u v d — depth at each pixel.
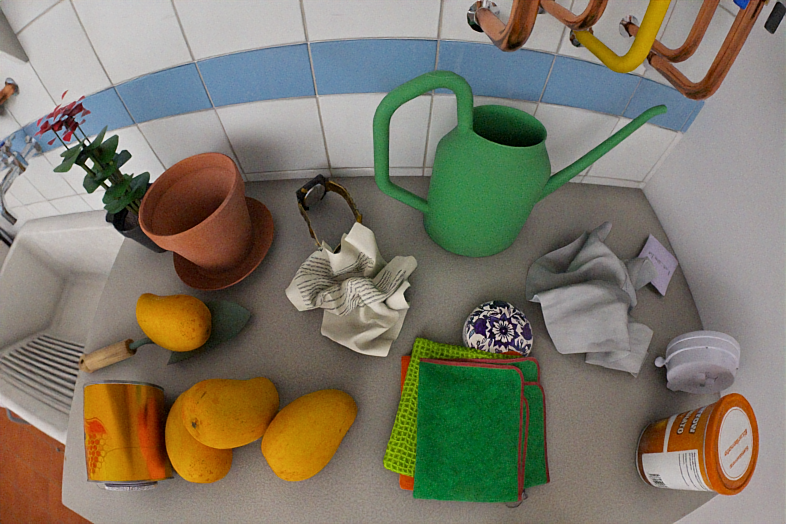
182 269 0.383
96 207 0.527
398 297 0.319
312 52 0.310
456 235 0.375
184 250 0.311
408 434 0.270
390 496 0.256
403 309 0.359
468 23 0.277
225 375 0.324
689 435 0.180
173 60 0.294
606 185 0.484
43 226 0.519
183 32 0.267
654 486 0.213
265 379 0.301
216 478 0.226
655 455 0.215
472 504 0.246
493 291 0.378
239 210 0.340
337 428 0.257
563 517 0.225
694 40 0.153
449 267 0.399
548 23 0.263
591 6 0.165
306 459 0.232
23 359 0.422
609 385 0.301
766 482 0.126
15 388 0.324
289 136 0.417
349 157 0.456
